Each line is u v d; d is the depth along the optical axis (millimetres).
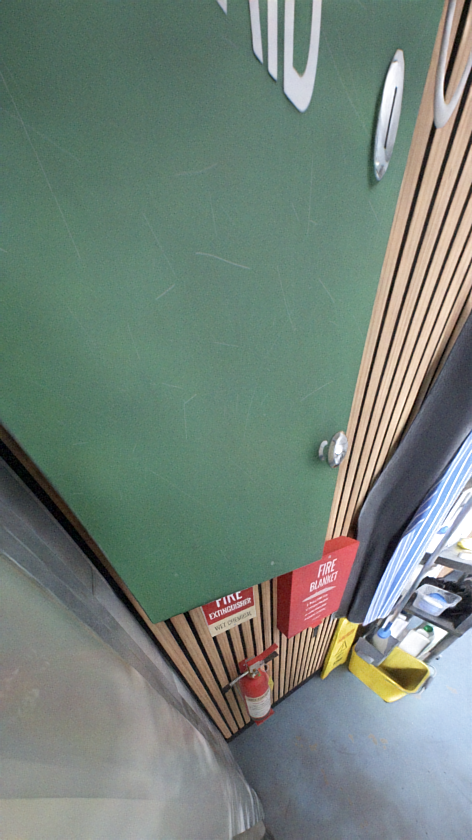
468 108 301
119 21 110
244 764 1016
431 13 160
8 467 237
